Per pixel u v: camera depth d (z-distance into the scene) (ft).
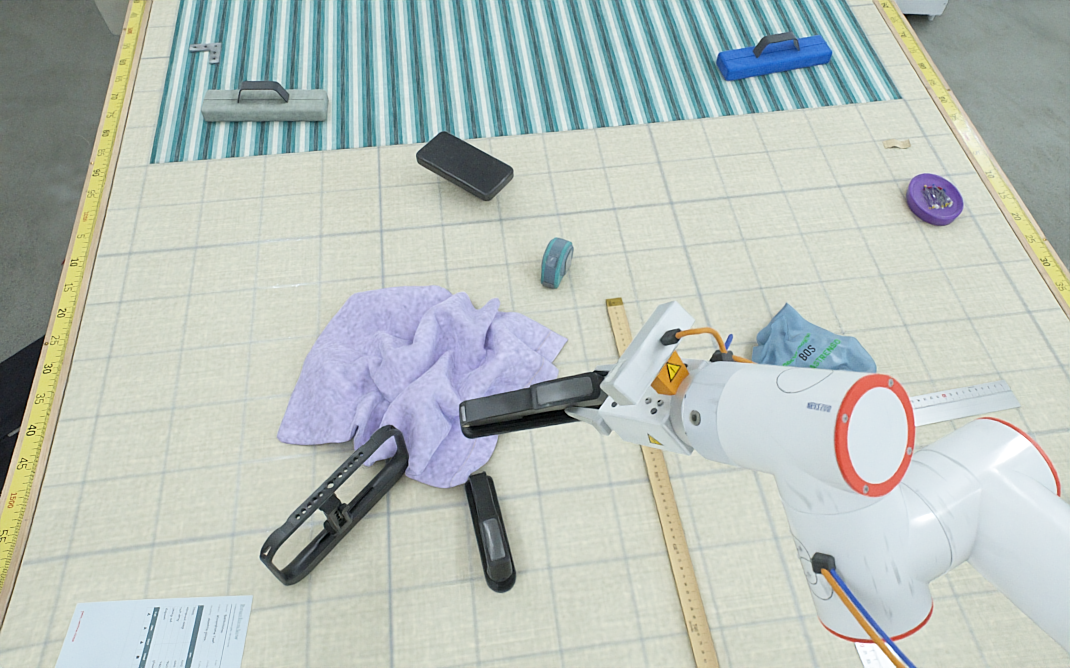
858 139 4.879
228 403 3.794
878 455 1.690
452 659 3.165
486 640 3.206
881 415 1.697
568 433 3.726
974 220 4.517
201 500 3.522
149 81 5.084
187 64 5.179
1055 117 9.340
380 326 3.997
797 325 4.043
